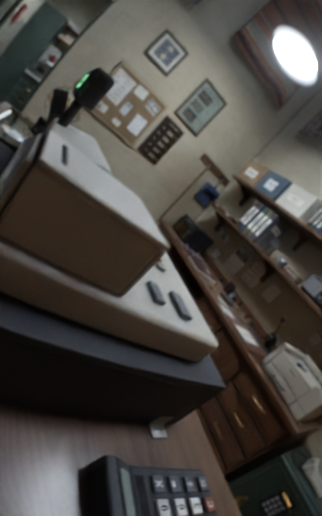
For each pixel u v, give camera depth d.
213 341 0.348
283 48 1.564
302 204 2.011
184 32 2.012
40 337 0.204
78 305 0.233
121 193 0.262
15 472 0.193
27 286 0.205
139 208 0.270
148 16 1.856
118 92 2.174
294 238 2.196
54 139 0.228
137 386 0.289
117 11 1.768
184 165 2.799
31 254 0.200
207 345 0.340
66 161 0.205
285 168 2.594
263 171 2.477
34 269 0.199
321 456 1.324
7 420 0.229
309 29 2.159
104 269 0.229
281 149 2.744
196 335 0.324
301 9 2.020
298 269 2.051
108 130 2.358
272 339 1.814
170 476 0.286
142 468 0.277
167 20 1.914
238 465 1.238
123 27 1.864
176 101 2.379
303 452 1.297
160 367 0.297
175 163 2.756
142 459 0.308
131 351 0.281
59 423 0.271
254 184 2.493
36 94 1.980
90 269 0.224
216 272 2.612
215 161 2.879
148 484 0.262
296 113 2.798
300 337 1.805
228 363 1.568
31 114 2.061
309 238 2.049
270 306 2.087
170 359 0.326
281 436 1.160
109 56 1.980
